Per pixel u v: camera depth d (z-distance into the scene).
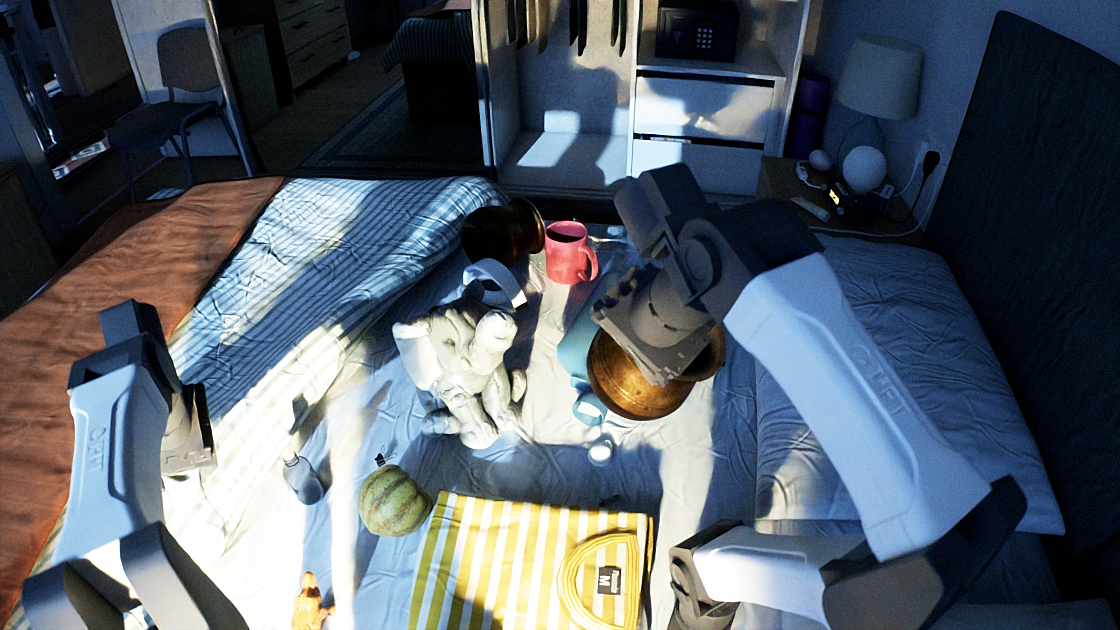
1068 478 0.666
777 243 0.357
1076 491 0.645
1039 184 0.791
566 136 2.841
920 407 0.302
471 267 1.009
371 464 0.798
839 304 0.332
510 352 0.982
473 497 0.716
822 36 2.319
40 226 1.895
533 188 2.415
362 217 1.205
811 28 2.384
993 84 0.929
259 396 0.760
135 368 0.379
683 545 0.551
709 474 0.783
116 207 2.621
